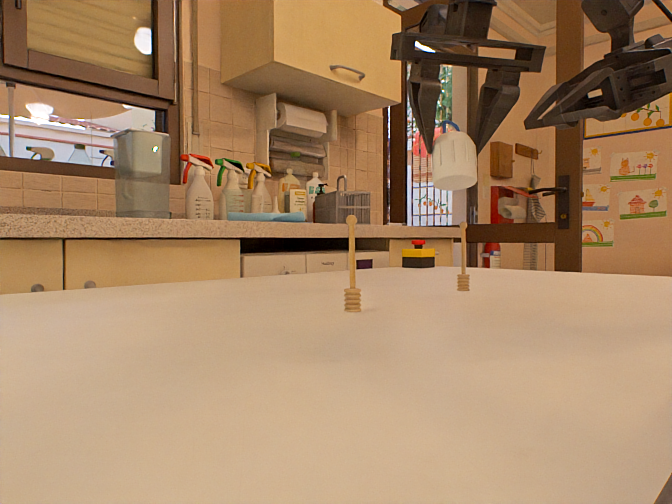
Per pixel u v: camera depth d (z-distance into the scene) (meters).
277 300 0.638
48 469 0.170
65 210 1.407
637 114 3.414
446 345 0.367
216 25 1.788
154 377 0.284
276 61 1.576
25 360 0.324
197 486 0.158
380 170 2.483
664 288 0.777
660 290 0.748
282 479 0.163
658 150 3.330
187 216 1.546
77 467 0.172
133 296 0.688
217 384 0.270
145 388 0.263
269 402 0.240
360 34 1.868
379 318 0.492
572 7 1.863
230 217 1.331
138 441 0.194
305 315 0.512
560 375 0.285
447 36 0.441
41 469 0.170
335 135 2.069
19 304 0.606
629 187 3.460
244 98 1.876
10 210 1.310
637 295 0.683
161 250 1.043
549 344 0.369
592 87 0.487
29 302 0.625
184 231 1.038
